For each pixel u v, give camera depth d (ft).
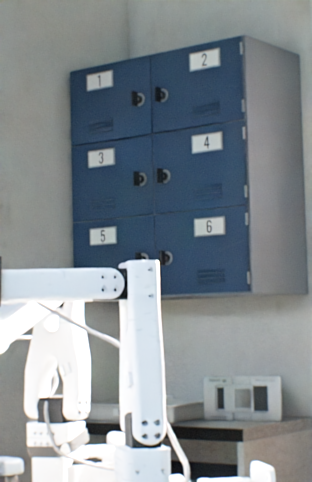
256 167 8.681
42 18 9.561
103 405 9.183
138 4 10.494
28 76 9.367
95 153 9.490
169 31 10.254
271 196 8.838
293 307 9.317
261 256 8.651
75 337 3.619
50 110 9.564
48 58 9.589
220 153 8.713
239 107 8.625
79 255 9.553
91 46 10.077
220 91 8.741
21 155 9.231
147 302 2.818
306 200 9.290
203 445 9.759
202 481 2.874
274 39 9.558
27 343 9.136
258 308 9.525
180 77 8.987
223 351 9.722
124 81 9.342
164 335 10.120
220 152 8.713
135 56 10.485
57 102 9.645
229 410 8.955
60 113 9.667
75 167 9.630
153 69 9.160
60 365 3.614
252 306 9.563
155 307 2.821
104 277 2.816
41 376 3.674
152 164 9.120
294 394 9.271
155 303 2.822
